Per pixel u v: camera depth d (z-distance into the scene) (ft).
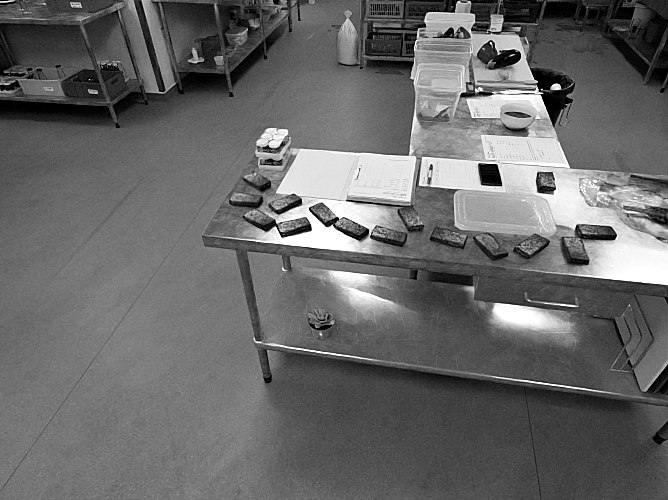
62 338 7.353
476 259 4.230
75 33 13.726
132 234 9.417
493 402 6.351
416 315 6.304
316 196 5.070
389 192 4.992
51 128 13.367
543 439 5.933
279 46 19.066
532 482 5.525
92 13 11.765
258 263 8.661
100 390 6.606
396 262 4.341
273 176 5.425
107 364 6.951
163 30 14.109
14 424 6.223
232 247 4.615
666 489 5.437
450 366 5.657
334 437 6.003
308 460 5.776
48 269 8.634
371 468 5.686
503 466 5.677
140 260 8.787
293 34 20.387
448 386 6.557
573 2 22.630
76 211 10.088
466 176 5.330
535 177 5.307
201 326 7.495
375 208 4.885
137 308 7.827
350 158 5.711
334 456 5.810
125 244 9.170
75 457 5.858
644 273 4.049
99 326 7.533
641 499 5.357
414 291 6.658
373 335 6.050
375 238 4.458
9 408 6.410
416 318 6.263
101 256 8.898
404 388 6.545
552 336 5.986
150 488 5.549
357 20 22.027
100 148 12.353
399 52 16.258
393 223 4.676
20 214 10.037
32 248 9.124
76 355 7.091
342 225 4.574
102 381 6.722
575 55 17.537
